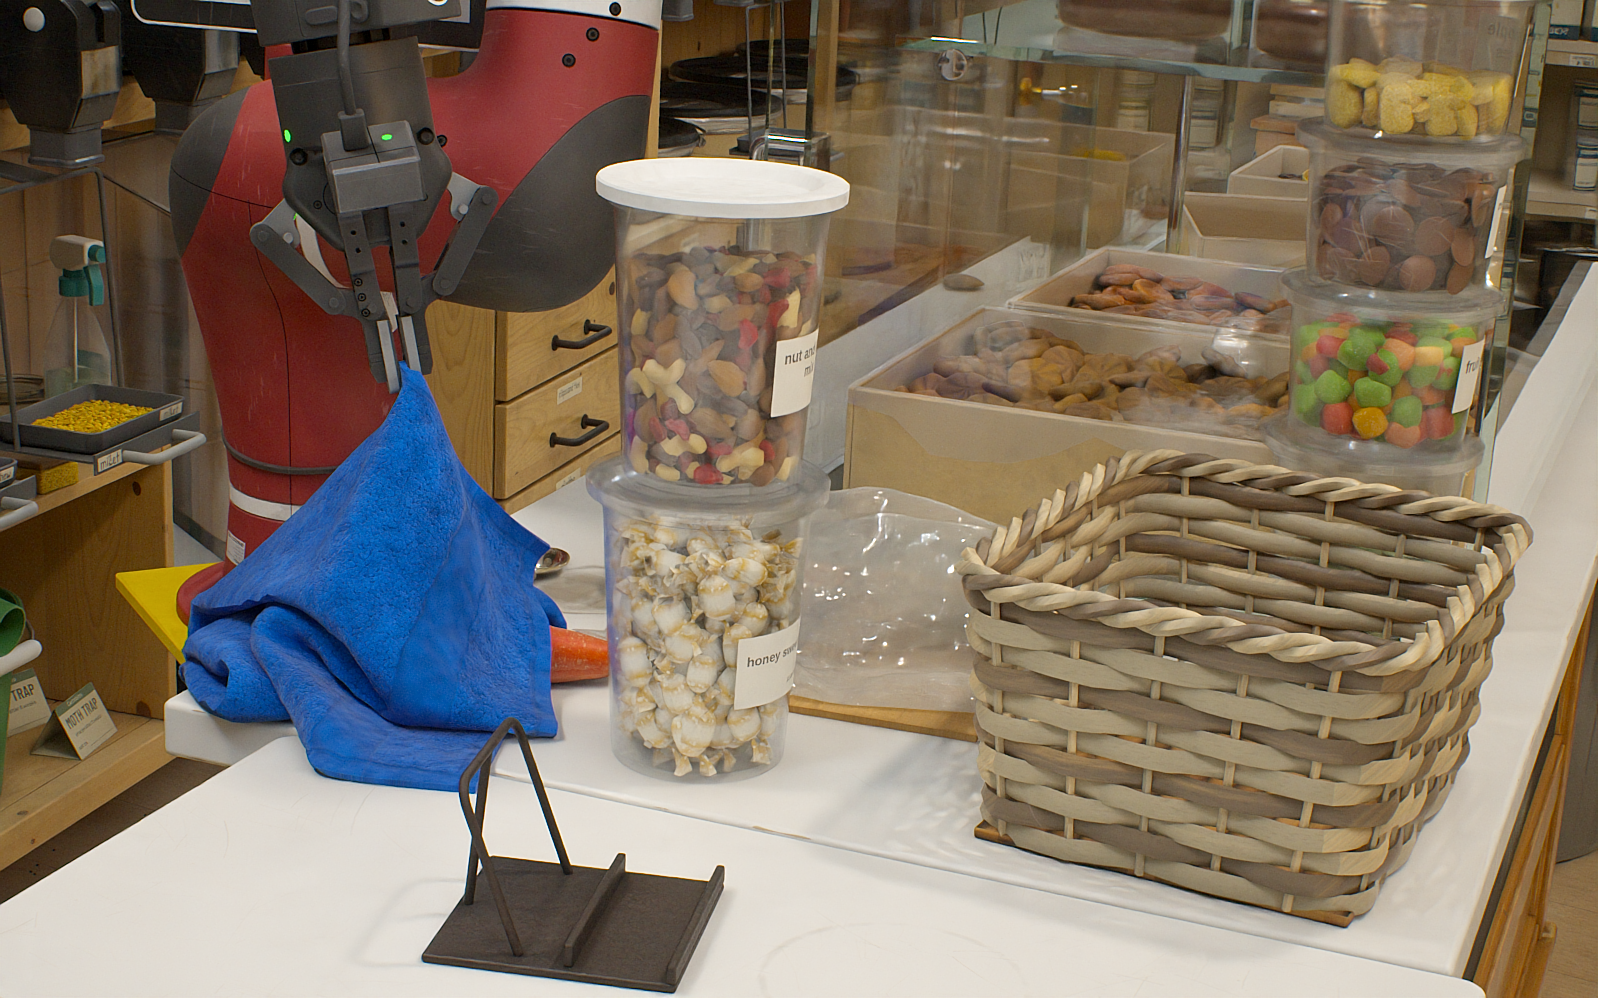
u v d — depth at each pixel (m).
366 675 1.261
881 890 1.125
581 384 3.591
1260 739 1.096
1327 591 1.313
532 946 1.049
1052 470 1.554
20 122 2.465
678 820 1.186
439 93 1.564
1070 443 1.545
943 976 1.050
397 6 1.226
